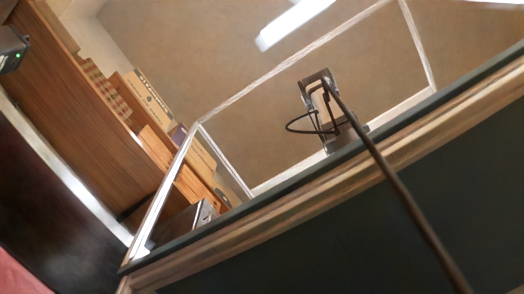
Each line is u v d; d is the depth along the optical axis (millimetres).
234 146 2698
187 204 1401
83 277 792
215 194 1812
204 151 2012
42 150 620
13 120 577
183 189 1467
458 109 325
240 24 2236
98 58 1970
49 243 734
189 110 2549
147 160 1297
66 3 1594
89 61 1212
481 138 373
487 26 2168
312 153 2722
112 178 1344
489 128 366
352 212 428
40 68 1105
